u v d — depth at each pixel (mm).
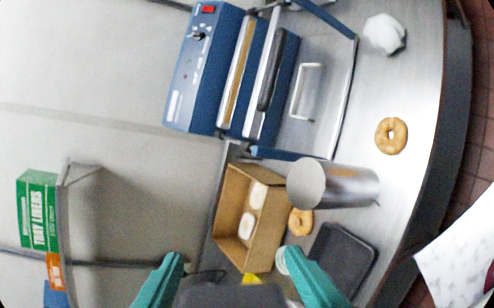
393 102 551
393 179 532
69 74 652
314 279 126
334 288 113
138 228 900
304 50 804
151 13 738
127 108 787
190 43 701
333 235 648
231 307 60
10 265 605
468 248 360
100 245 829
